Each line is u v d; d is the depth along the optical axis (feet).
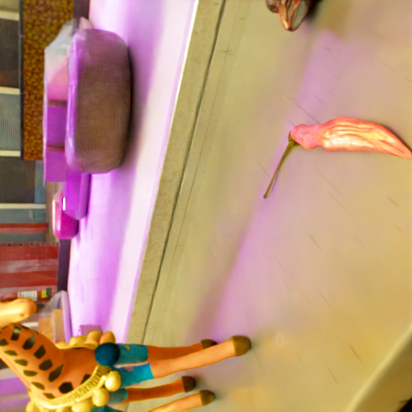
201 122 1.065
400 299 0.552
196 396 1.079
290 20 0.692
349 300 0.639
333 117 0.673
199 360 0.905
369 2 0.603
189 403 1.073
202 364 0.909
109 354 0.860
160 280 1.369
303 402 0.744
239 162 0.970
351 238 0.635
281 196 0.810
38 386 0.827
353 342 0.631
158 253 1.320
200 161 1.135
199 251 1.193
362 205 0.615
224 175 1.044
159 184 1.165
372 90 0.597
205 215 1.154
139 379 0.894
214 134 1.097
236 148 0.985
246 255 0.938
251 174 0.918
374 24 0.594
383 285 0.578
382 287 0.580
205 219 1.154
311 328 0.724
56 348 0.811
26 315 0.628
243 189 0.952
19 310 0.627
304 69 0.744
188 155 1.135
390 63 0.568
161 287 1.391
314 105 0.718
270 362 0.845
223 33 0.946
